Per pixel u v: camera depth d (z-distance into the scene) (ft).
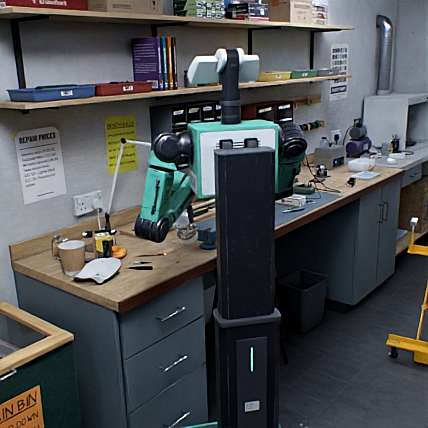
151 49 7.837
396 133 14.423
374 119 14.718
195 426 6.894
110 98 7.045
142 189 8.899
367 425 8.009
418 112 15.754
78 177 7.854
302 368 9.525
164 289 6.383
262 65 10.971
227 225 4.975
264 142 5.205
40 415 5.853
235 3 9.456
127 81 7.586
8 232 7.117
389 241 12.267
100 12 6.708
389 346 10.154
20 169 7.099
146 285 6.270
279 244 12.113
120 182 8.500
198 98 9.615
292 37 11.669
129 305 5.969
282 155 5.576
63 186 7.669
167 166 5.268
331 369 9.468
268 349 5.380
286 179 5.947
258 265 5.153
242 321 5.225
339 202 9.722
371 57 14.922
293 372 9.413
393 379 9.121
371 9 14.443
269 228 5.069
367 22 14.381
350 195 10.042
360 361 9.687
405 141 15.376
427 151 14.237
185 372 7.093
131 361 6.254
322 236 11.343
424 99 14.962
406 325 10.919
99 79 7.866
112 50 7.965
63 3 6.591
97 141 8.018
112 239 7.430
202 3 8.420
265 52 10.980
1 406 5.452
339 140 14.002
